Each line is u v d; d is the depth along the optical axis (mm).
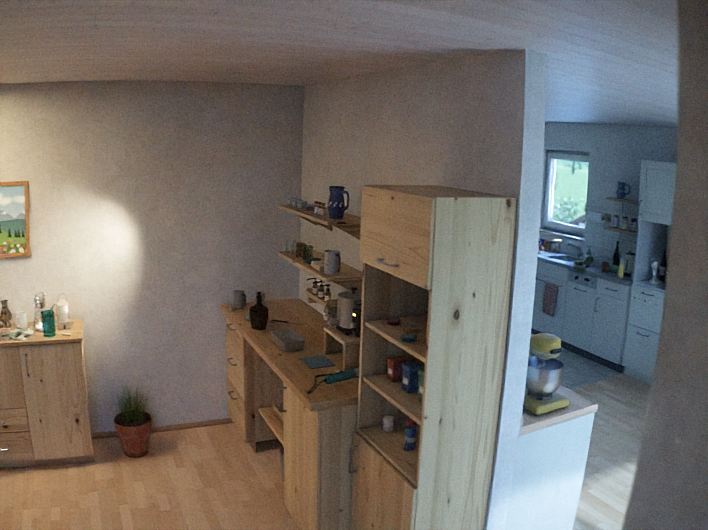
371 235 2636
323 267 3633
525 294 2457
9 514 2994
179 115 4056
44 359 3482
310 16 1905
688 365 963
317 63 3117
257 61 3059
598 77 2810
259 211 4440
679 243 979
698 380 941
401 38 2263
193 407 4445
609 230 6572
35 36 1972
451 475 2464
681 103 949
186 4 1690
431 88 2898
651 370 5417
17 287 3714
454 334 2339
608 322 5925
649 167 5356
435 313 2281
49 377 3512
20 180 3617
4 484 3291
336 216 3508
